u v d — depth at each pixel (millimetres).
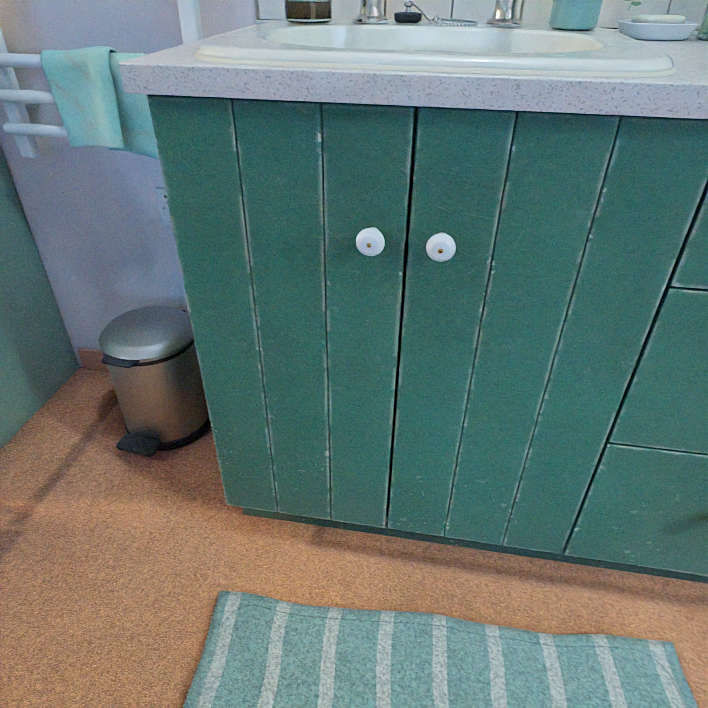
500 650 928
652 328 699
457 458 889
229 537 1119
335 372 825
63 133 1076
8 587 1026
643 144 576
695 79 539
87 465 1275
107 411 1429
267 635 946
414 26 827
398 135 612
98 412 1426
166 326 1205
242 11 988
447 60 560
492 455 869
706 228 614
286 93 586
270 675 896
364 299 743
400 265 704
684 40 826
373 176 644
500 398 801
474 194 636
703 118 535
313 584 1036
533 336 732
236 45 616
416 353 780
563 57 557
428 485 935
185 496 1204
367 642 938
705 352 703
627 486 859
